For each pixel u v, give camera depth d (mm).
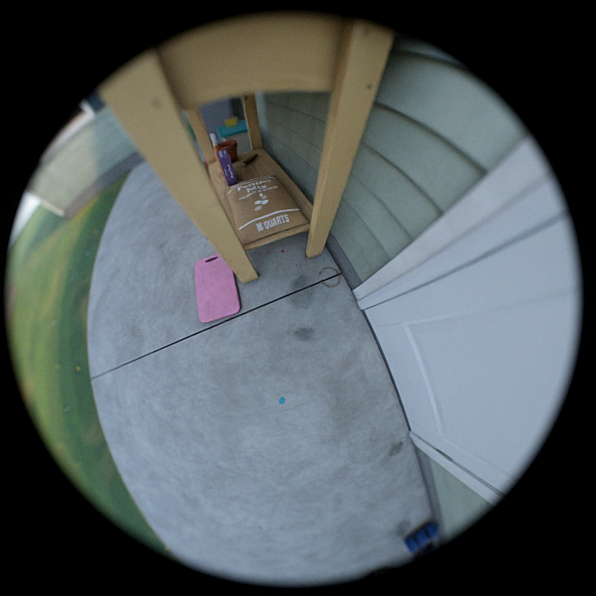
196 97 97
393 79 105
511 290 120
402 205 296
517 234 87
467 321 230
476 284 187
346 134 217
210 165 785
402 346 505
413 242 309
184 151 151
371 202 395
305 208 635
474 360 215
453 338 274
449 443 281
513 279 113
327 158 279
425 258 292
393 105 147
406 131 172
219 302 699
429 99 92
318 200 427
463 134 90
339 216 589
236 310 690
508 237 101
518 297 109
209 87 91
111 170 1139
